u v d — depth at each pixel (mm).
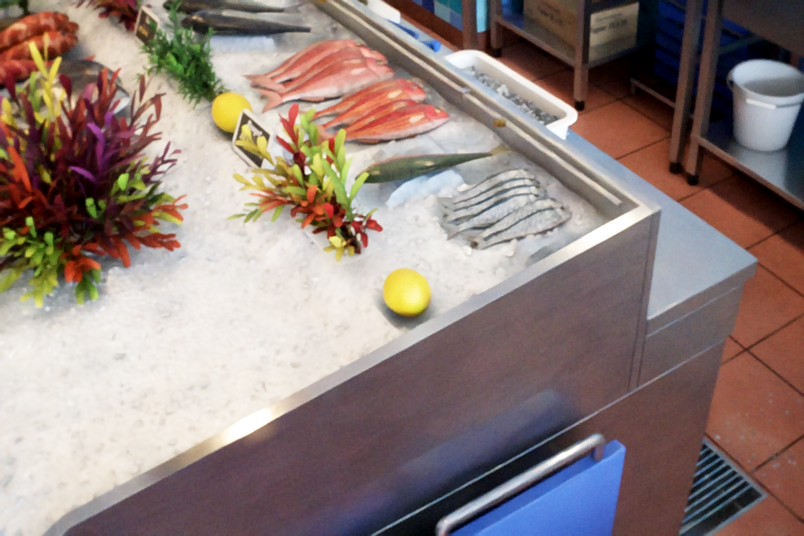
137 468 1024
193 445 1050
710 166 3167
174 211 1264
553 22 3517
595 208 1288
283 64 1639
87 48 1852
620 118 3427
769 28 2536
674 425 1536
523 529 1308
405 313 1119
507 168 1374
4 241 1284
